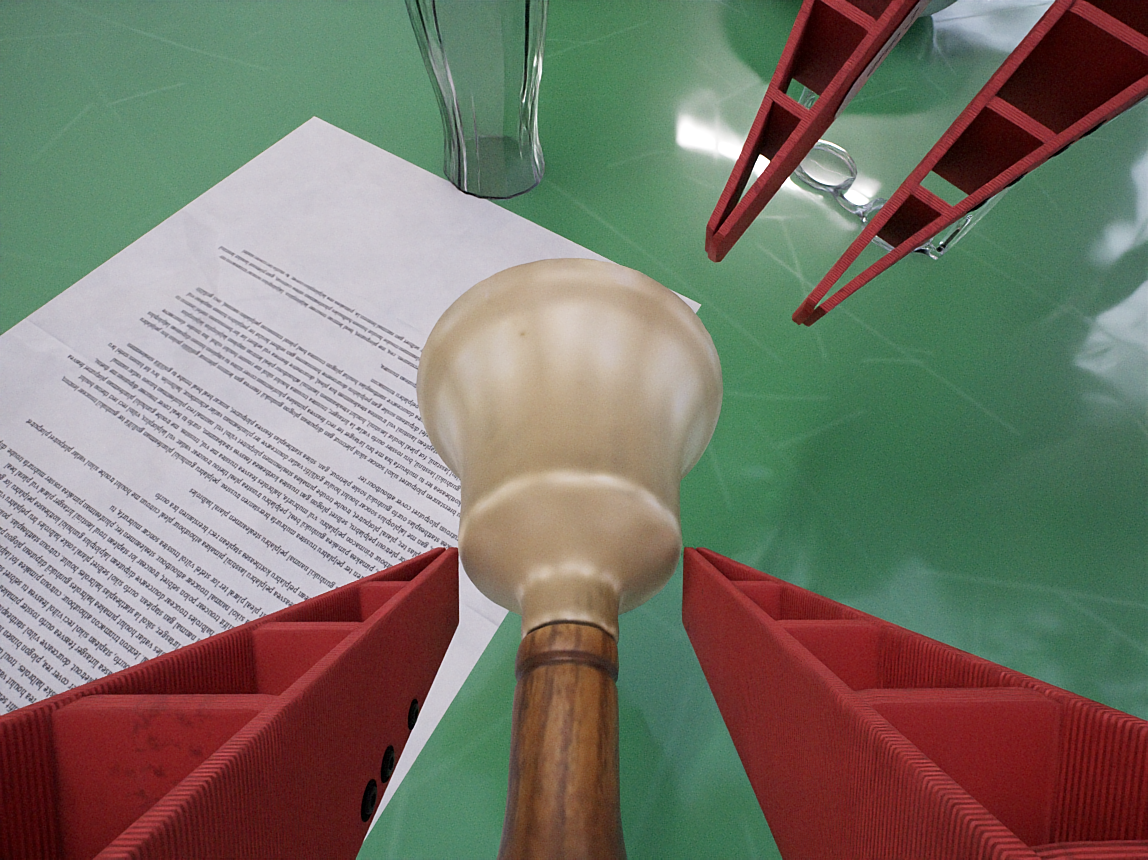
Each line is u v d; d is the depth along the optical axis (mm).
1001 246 338
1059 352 301
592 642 76
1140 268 339
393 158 331
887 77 417
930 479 258
